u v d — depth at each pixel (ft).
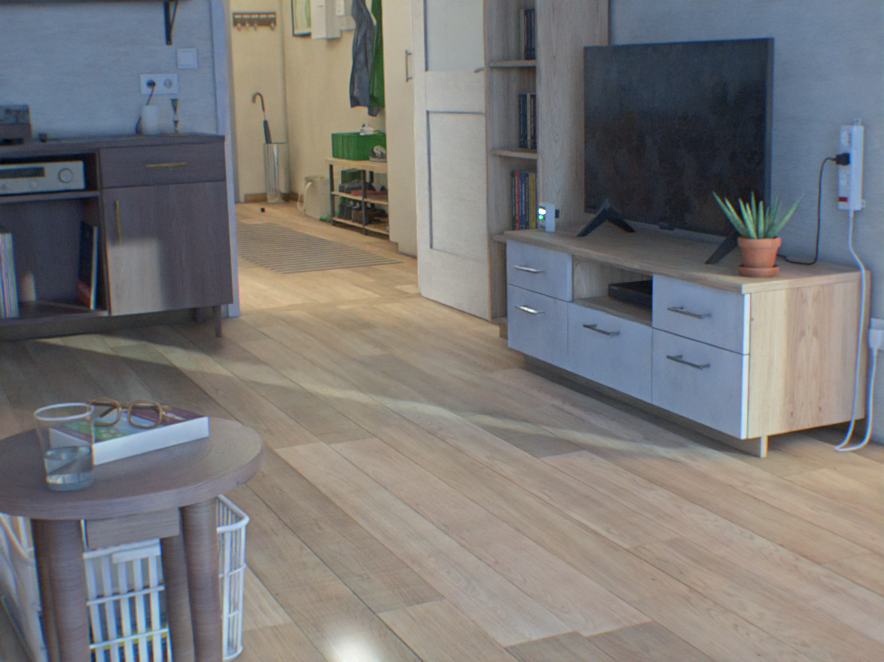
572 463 10.947
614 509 9.780
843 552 8.785
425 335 16.411
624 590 8.258
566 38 14.350
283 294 19.753
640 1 13.976
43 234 16.634
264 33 33.670
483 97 16.600
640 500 9.967
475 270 17.378
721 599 8.068
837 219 11.502
